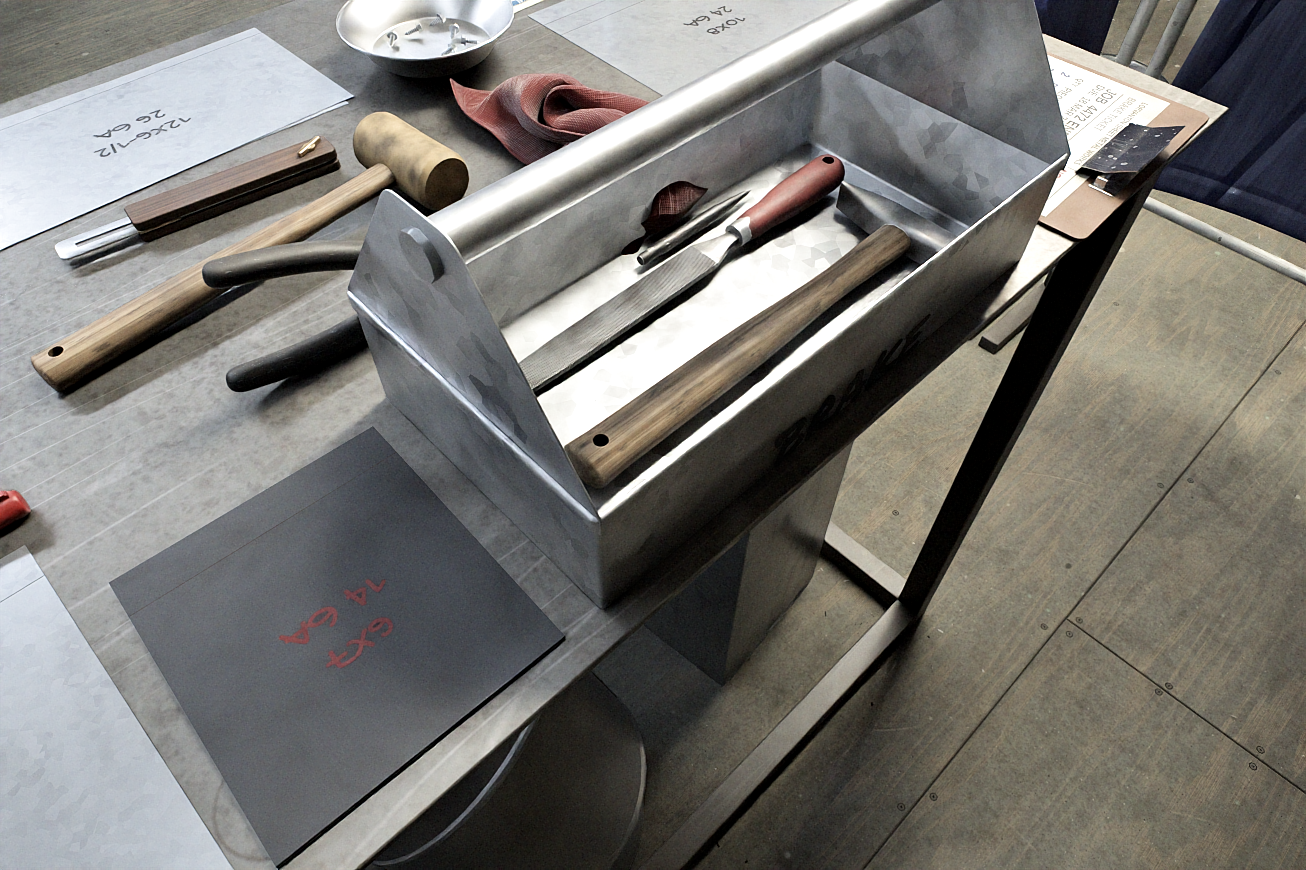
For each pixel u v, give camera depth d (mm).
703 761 1294
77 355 517
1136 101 736
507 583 441
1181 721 1340
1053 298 895
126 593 436
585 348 535
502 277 534
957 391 1764
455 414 435
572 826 1000
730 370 508
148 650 417
